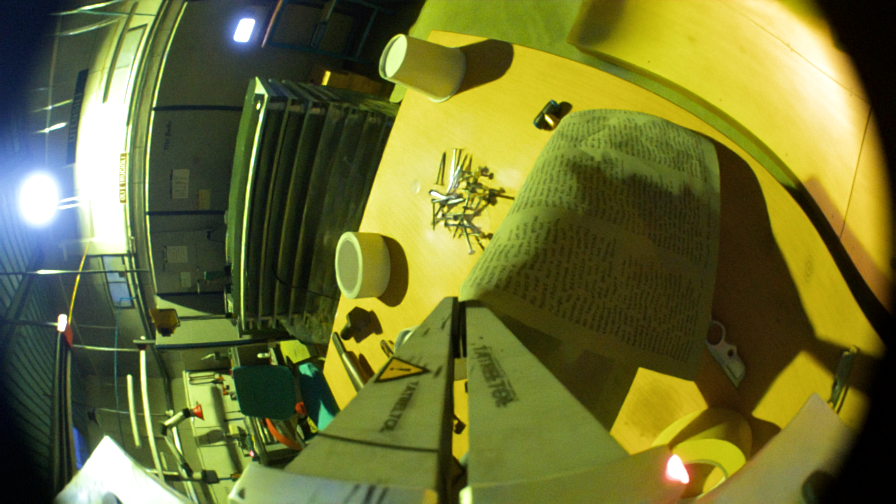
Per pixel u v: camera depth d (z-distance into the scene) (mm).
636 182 145
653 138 156
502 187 321
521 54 289
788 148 387
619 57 831
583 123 183
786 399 90
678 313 125
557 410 54
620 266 128
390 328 490
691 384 176
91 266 3698
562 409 54
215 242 2910
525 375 69
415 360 82
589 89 238
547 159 170
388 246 487
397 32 2111
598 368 174
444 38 379
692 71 632
